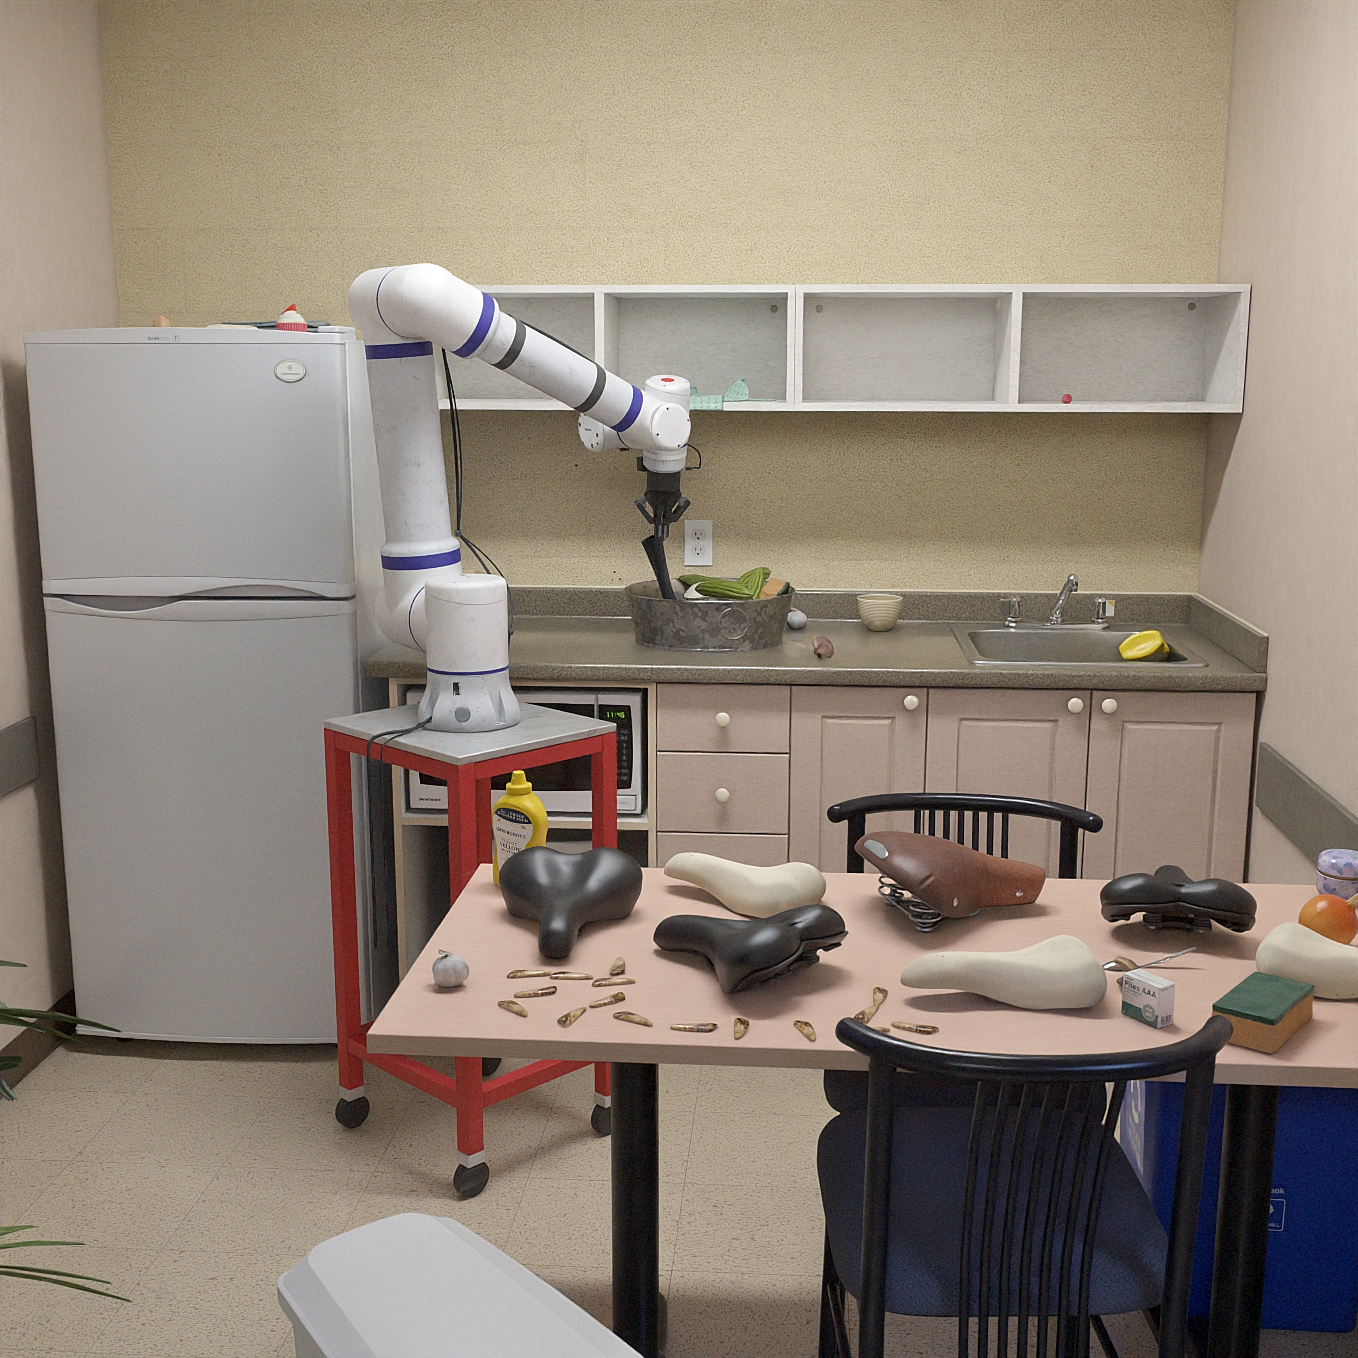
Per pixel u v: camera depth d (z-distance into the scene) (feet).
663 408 10.753
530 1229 9.674
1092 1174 7.245
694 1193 10.097
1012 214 12.531
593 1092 11.489
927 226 12.595
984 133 12.429
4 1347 8.508
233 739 11.452
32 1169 10.381
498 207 12.793
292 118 12.769
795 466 13.028
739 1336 8.616
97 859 11.750
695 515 13.162
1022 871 8.071
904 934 7.821
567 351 10.353
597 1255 9.394
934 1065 5.954
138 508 11.173
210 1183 10.208
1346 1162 8.415
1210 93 12.260
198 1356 8.434
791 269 12.728
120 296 13.140
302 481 11.096
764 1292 9.024
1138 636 11.742
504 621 10.178
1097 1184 6.266
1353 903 7.520
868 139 12.499
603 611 13.304
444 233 12.861
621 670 11.309
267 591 11.282
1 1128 10.934
